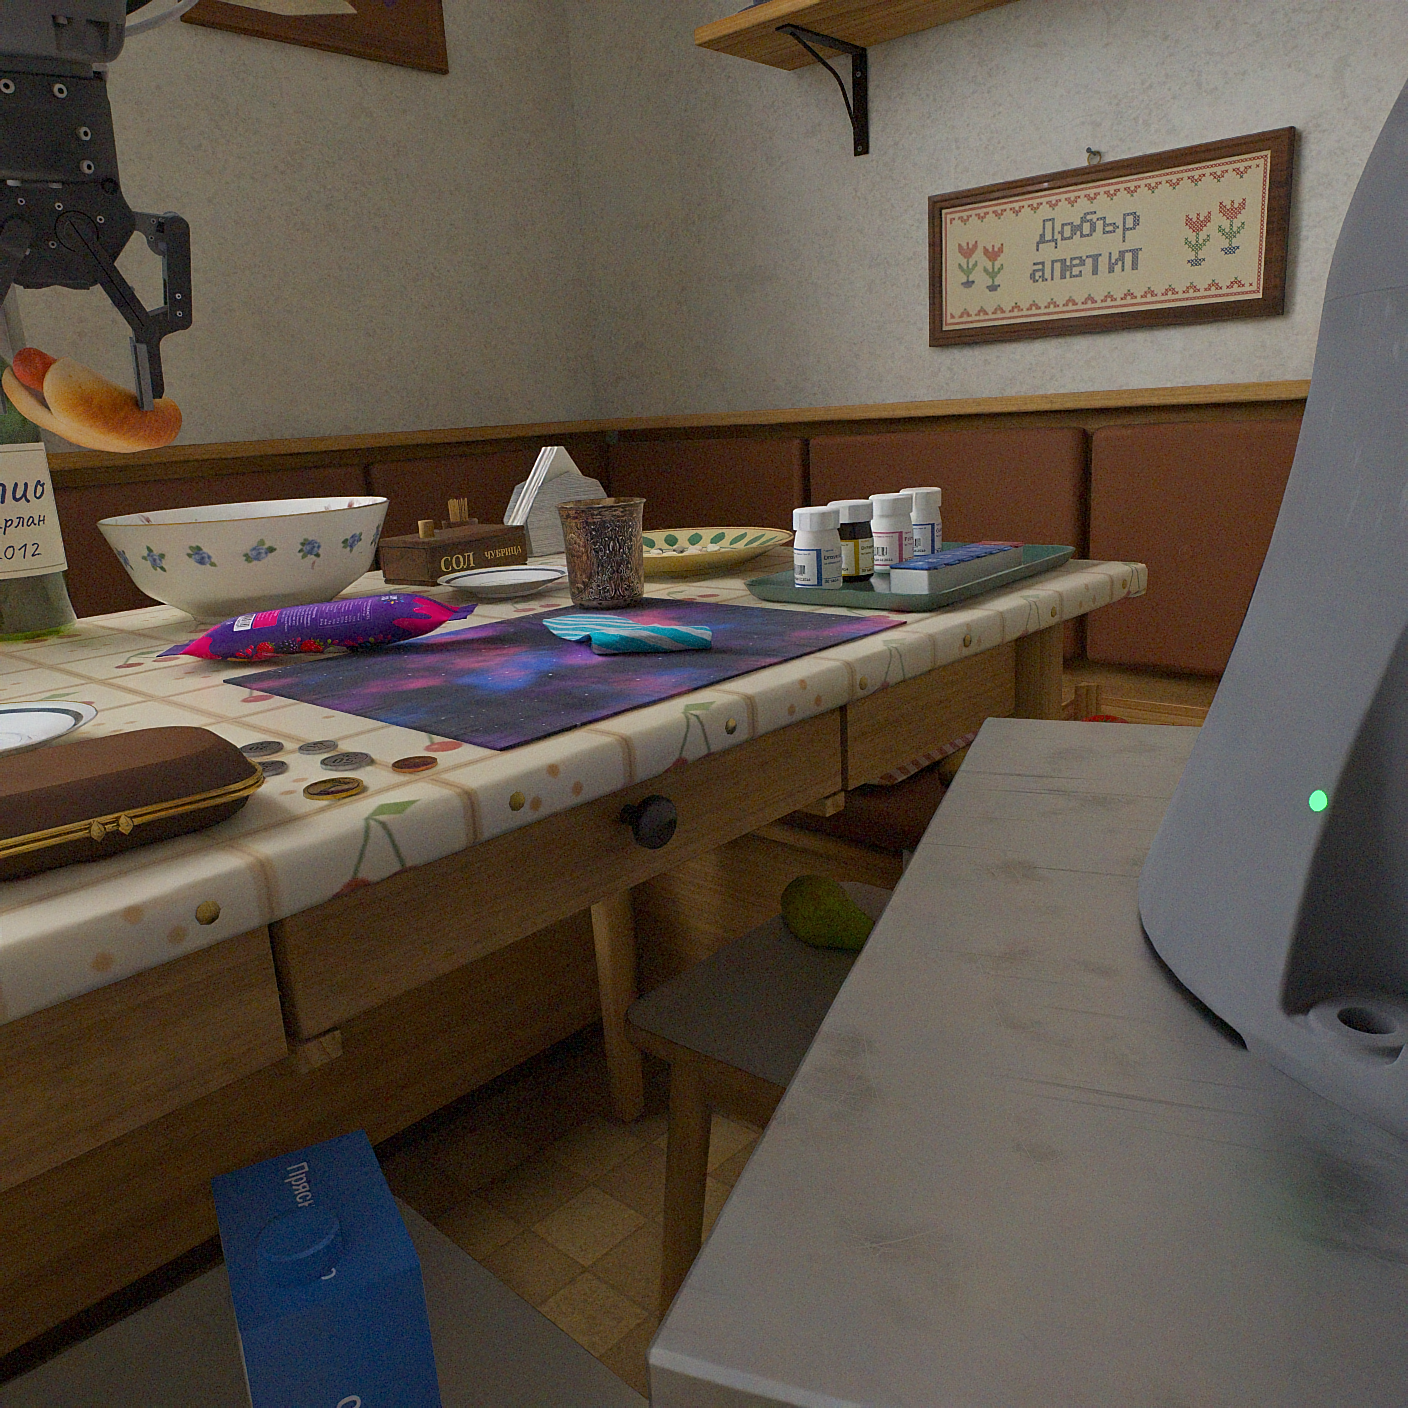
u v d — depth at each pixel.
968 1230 0.200
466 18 1.732
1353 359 0.247
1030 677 0.953
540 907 0.598
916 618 0.773
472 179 1.774
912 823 1.245
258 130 1.522
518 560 1.148
